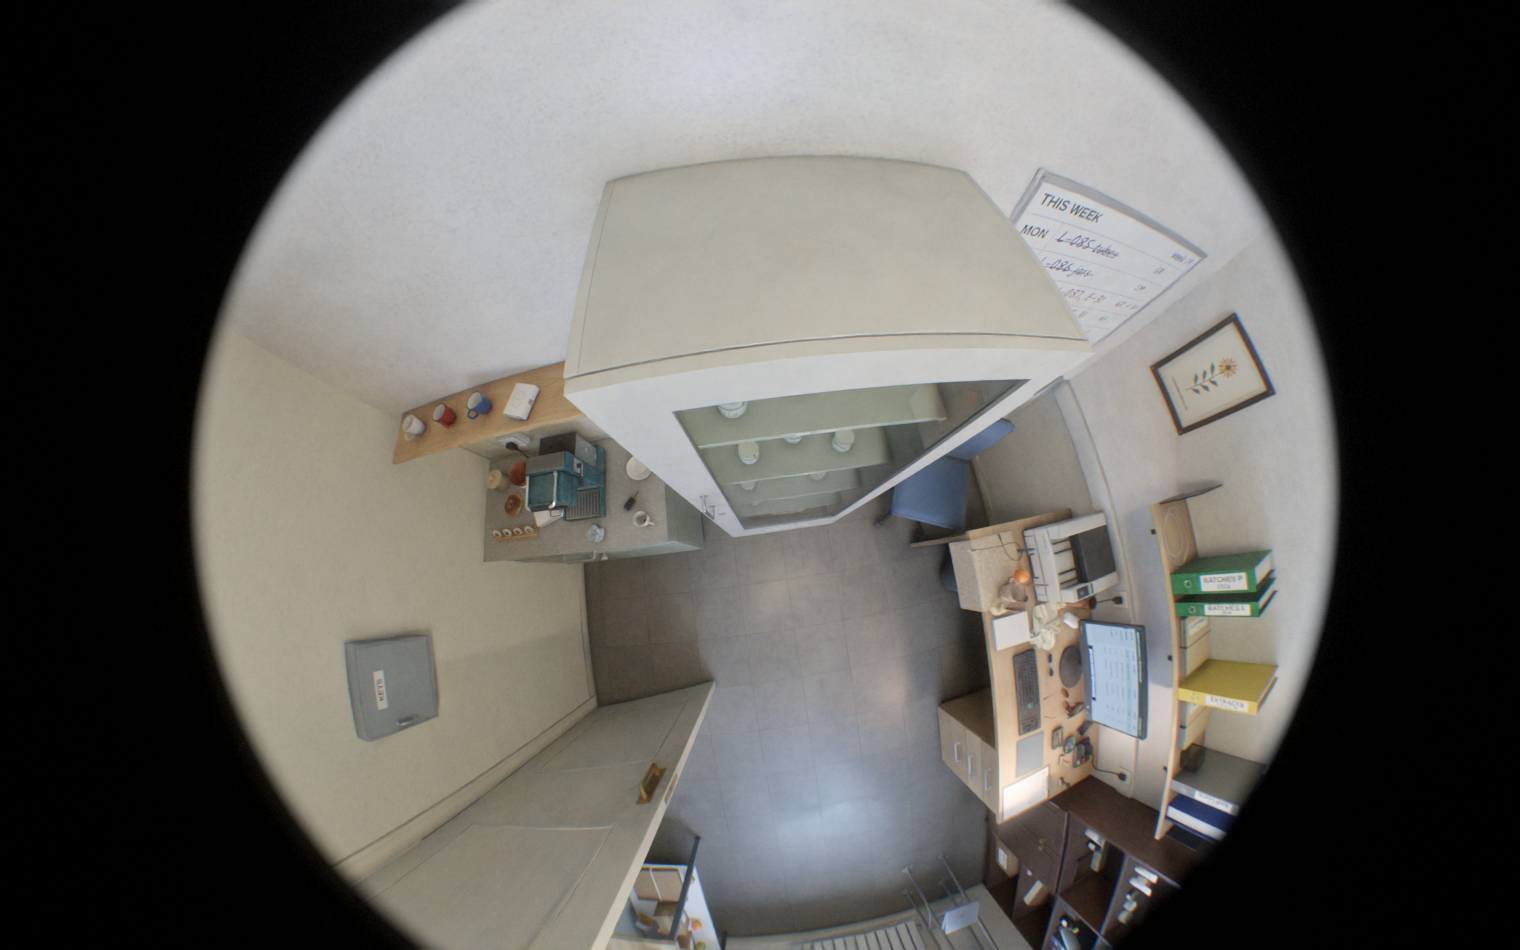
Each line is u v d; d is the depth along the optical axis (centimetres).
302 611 38.8
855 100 30.3
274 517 34.6
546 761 107.4
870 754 171.8
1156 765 67.1
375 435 70.4
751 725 178.3
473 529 114.8
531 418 75.5
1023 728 108.7
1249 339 38.5
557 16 12.9
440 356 63.1
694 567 203.6
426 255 37.7
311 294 28.5
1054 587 113.8
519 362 75.6
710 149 37.0
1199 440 66.4
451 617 94.2
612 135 31.5
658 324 29.2
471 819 60.8
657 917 108.8
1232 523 54.6
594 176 37.1
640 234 33.2
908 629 192.2
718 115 31.8
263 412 30.9
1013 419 172.7
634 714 155.1
